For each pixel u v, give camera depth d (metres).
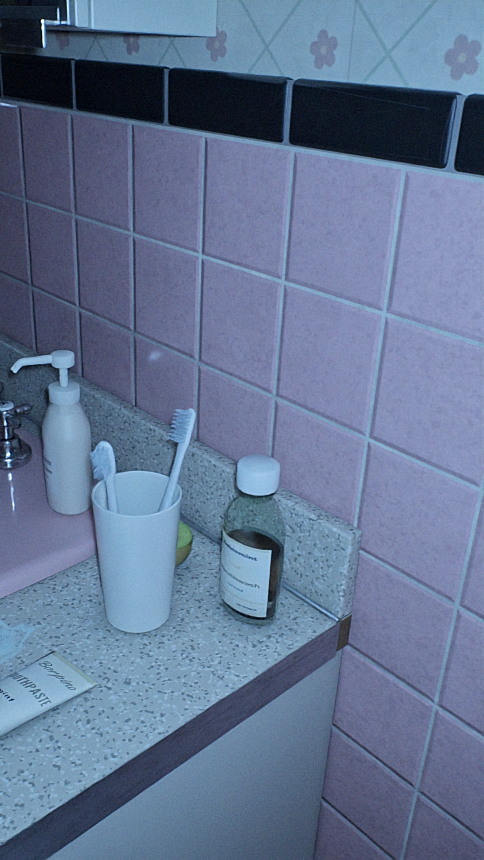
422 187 0.549
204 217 0.721
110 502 0.617
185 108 0.693
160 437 0.832
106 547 0.637
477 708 0.644
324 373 0.666
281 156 0.634
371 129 0.560
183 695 0.615
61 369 0.760
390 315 0.599
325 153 0.602
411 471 0.626
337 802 0.820
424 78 0.534
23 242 0.976
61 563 0.745
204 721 0.605
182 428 0.636
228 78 0.647
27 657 0.644
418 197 0.553
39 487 0.855
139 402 0.885
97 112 0.789
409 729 0.710
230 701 0.622
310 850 0.861
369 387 0.634
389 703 0.720
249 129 0.645
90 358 0.936
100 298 0.885
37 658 0.643
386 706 0.724
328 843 0.853
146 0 0.603
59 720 0.586
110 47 0.764
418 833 0.740
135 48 0.739
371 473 0.658
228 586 0.690
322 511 0.700
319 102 0.587
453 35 0.511
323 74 0.593
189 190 0.726
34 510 0.813
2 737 0.569
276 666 0.652
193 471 0.805
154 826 0.621
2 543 0.758
